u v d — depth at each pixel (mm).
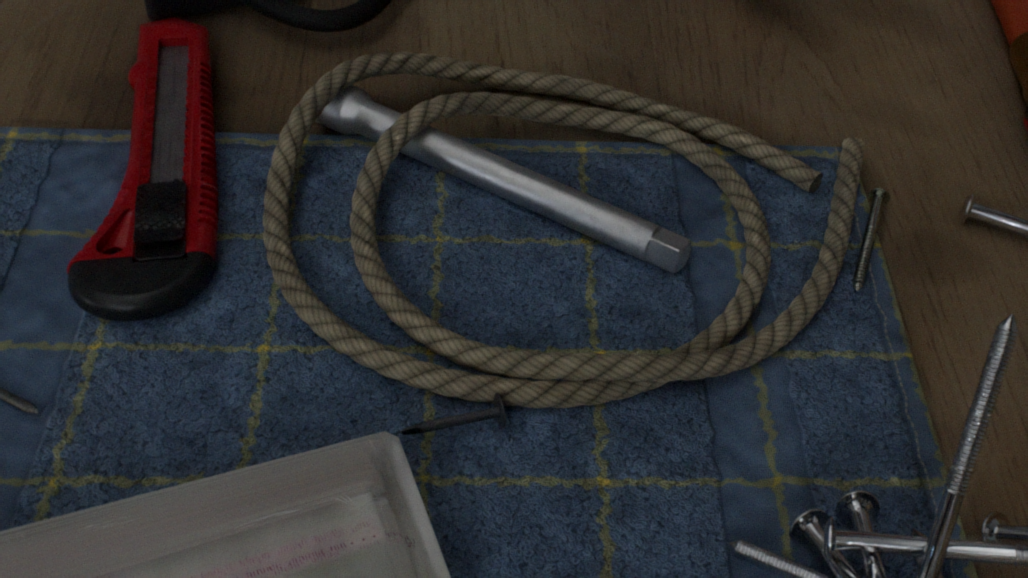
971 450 327
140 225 427
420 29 545
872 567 344
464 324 421
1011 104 533
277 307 422
